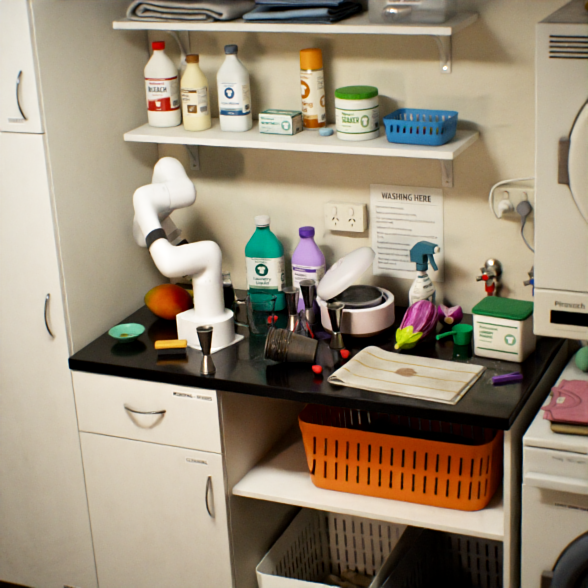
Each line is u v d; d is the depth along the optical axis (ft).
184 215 13.027
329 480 11.398
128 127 12.334
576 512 10.161
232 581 11.786
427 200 11.898
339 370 10.889
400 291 12.335
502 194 11.475
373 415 12.265
